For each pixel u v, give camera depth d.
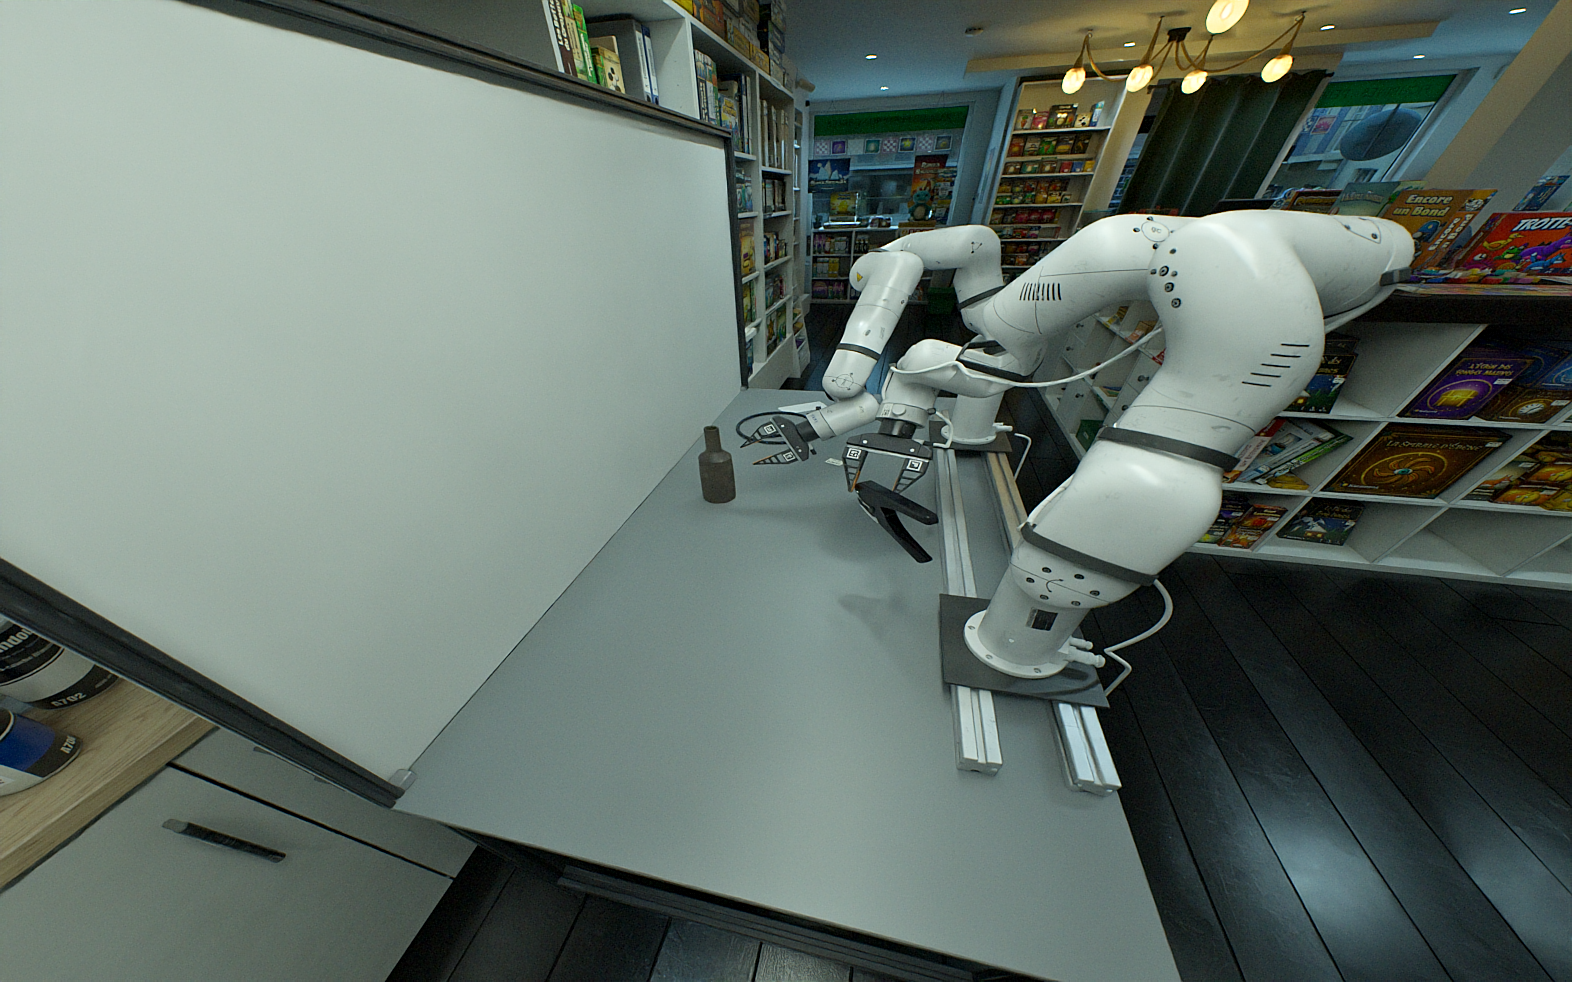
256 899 0.631
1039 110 4.493
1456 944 0.920
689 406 1.273
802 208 5.202
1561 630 1.544
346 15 0.392
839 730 0.613
